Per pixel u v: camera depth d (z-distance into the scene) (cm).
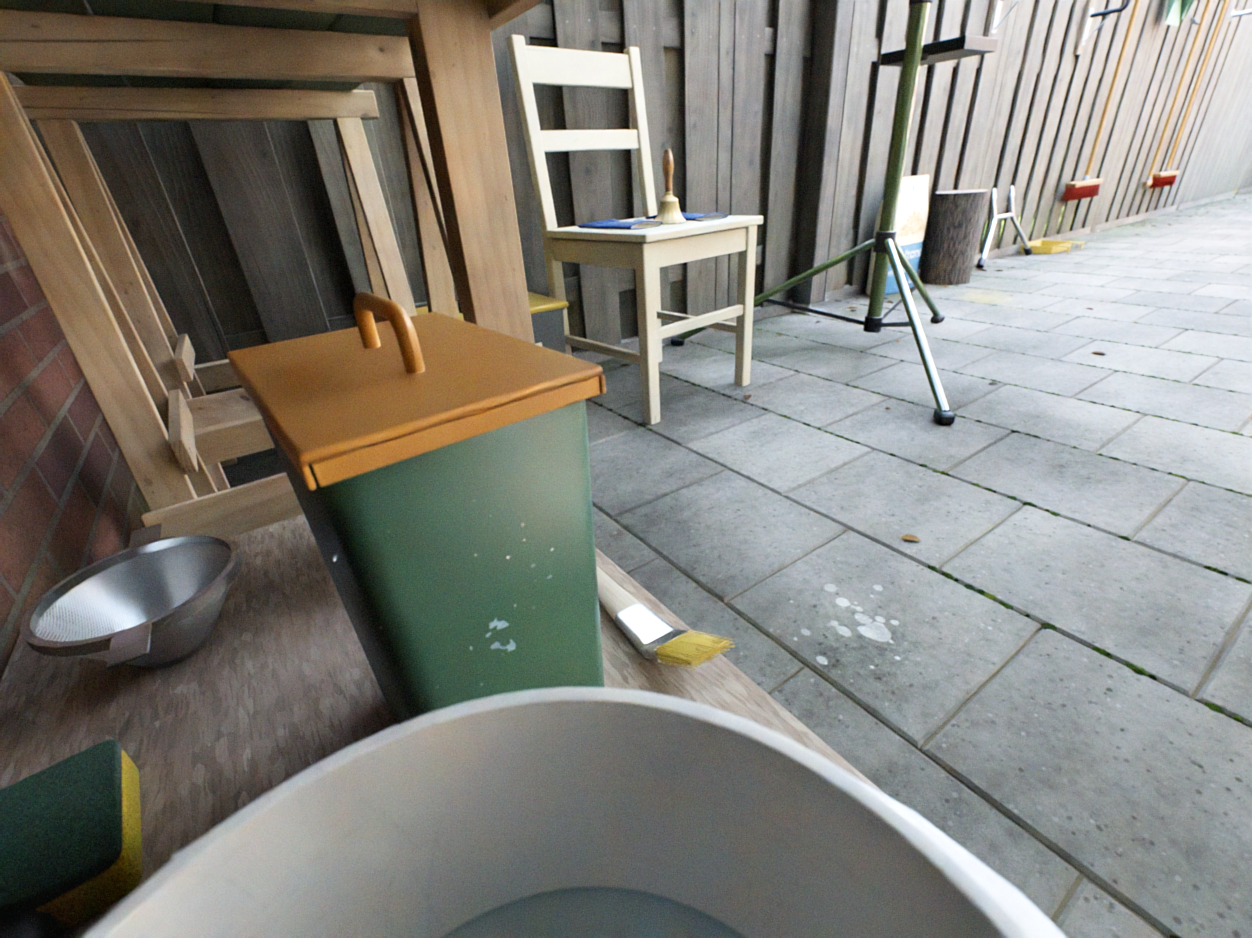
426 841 17.0
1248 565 82.0
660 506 106.4
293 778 14.4
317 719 38.9
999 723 61.8
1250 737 58.7
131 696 41.8
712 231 131.2
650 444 131.0
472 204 58.9
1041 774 56.5
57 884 27.3
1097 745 58.9
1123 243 344.5
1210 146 471.0
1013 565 85.1
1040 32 271.9
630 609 45.3
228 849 13.3
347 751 15.0
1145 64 348.3
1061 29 281.4
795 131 205.5
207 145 116.1
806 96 207.0
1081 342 178.4
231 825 13.4
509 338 27.8
